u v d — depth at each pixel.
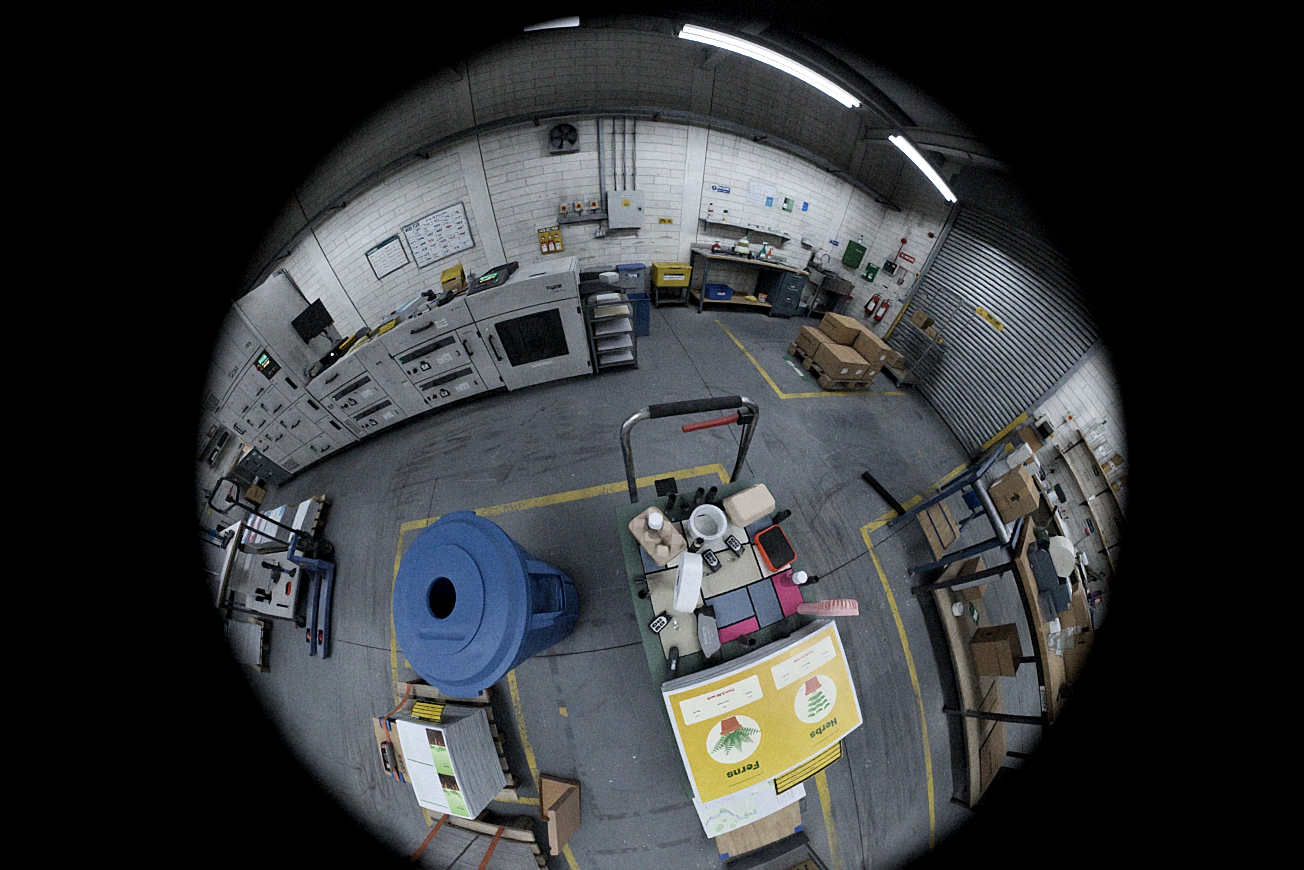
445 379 1.569
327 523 1.090
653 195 1.873
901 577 1.211
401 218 0.973
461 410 1.872
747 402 0.574
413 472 1.487
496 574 0.544
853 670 0.922
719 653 0.467
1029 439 0.990
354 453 1.549
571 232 2.084
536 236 1.984
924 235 1.441
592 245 2.315
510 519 1.366
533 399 1.941
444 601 0.681
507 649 0.462
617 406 1.909
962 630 0.751
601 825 0.447
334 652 0.577
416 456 1.573
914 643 0.940
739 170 1.609
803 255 2.759
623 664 0.996
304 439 1.043
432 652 0.395
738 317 3.074
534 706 0.819
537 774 0.592
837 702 0.334
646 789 0.609
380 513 1.257
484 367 1.647
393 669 0.711
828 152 1.164
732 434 1.808
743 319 3.049
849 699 0.333
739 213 2.171
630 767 0.683
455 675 0.379
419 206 0.991
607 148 1.246
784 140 1.057
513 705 0.801
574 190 1.620
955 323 1.684
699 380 2.141
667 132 1.151
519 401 1.927
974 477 0.741
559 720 0.797
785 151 1.292
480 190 1.212
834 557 1.316
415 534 1.225
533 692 0.861
